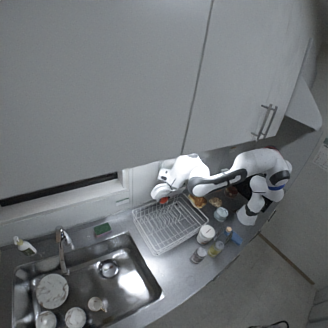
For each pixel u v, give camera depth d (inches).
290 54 17.22
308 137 43.71
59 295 21.17
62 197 26.21
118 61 7.13
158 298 21.25
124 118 9.48
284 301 38.88
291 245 54.09
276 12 10.40
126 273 29.86
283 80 20.28
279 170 21.34
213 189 22.46
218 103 13.85
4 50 3.57
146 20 6.35
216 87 12.46
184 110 11.98
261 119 22.31
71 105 7.06
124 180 30.72
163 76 9.22
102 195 29.11
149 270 25.95
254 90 16.36
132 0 5.25
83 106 7.50
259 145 64.16
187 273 25.97
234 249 31.50
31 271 20.98
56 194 26.43
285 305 37.33
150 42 7.34
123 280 28.23
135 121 10.08
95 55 6.26
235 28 9.49
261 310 37.35
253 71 14.15
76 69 6.14
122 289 26.34
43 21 3.87
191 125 13.45
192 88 11.11
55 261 23.89
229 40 10.01
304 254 47.88
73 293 22.68
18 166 6.66
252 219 37.28
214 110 14.09
